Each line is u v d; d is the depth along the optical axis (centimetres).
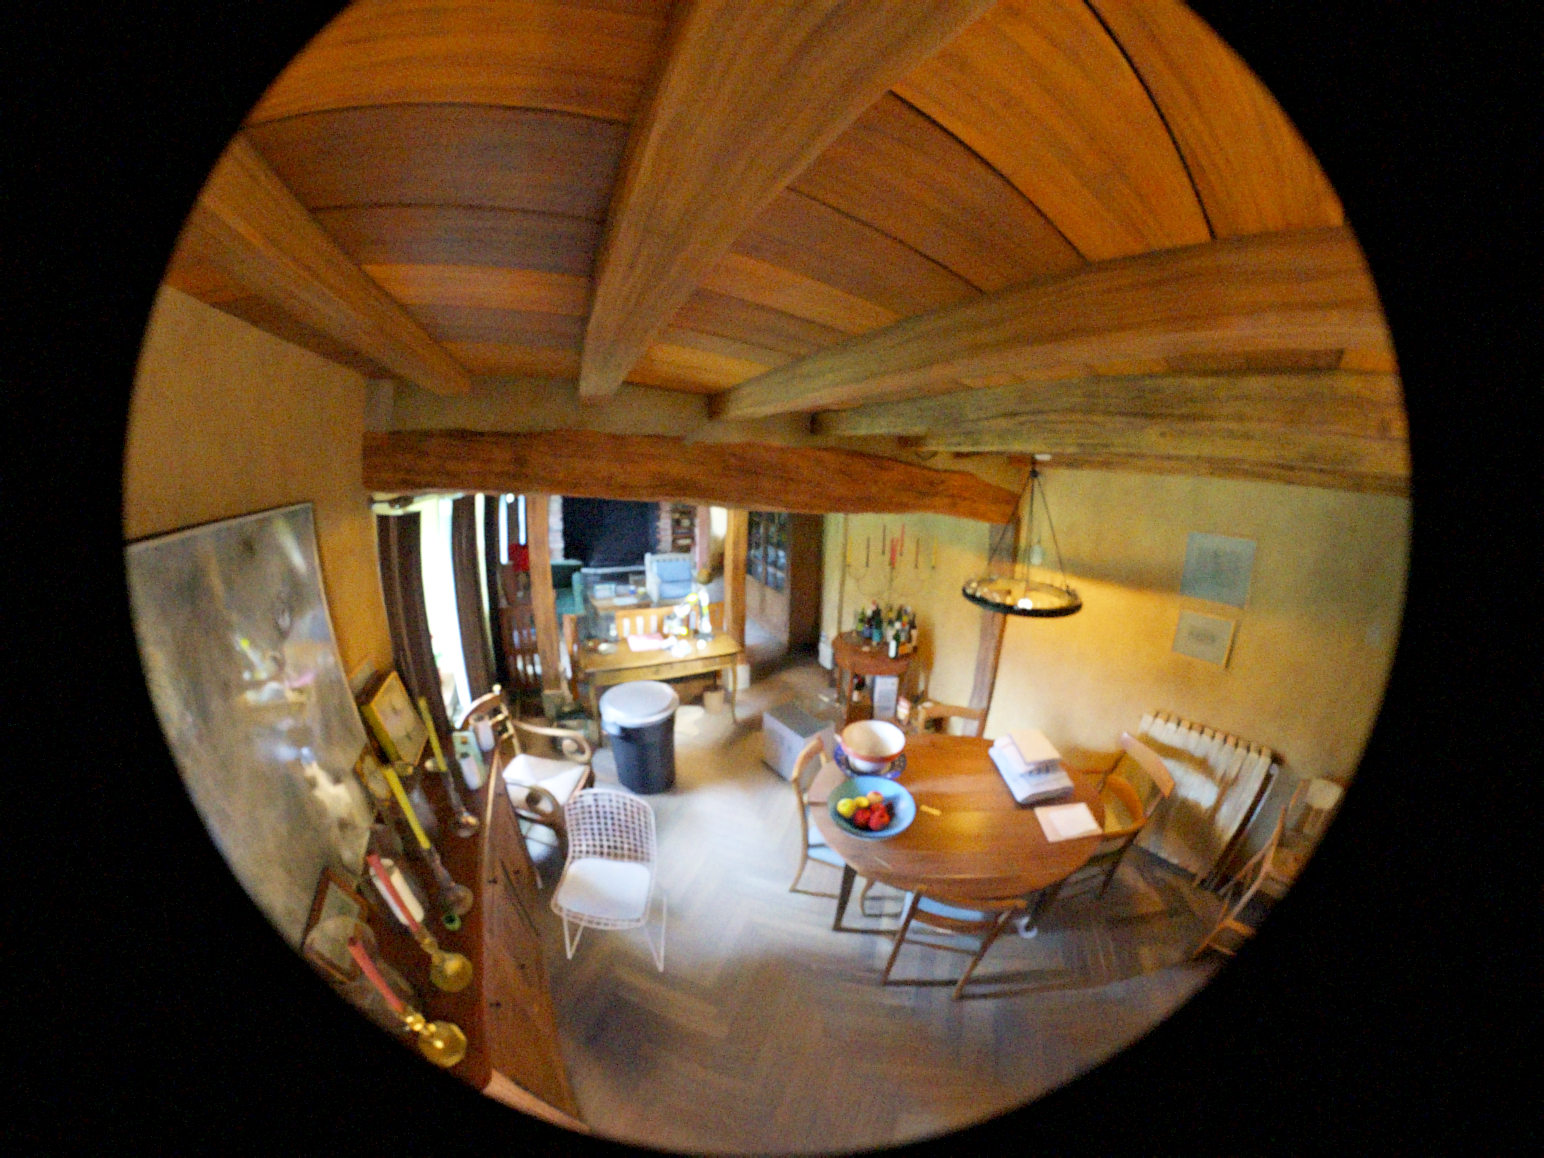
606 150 36.6
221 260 20.4
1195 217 25.9
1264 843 83.5
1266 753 100.0
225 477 51.2
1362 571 70.6
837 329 92.3
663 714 256.0
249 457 61.1
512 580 348.9
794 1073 74.5
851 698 345.3
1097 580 221.9
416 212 40.6
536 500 325.5
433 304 76.2
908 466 233.5
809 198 45.6
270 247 25.0
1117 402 81.3
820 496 215.0
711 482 197.0
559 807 175.7
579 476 173.7
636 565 798.8
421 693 154.4
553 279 71.1
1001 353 60.2
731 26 13.6
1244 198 19.0
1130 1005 61.5
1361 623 67.6
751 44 15.0
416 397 144.1
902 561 392.5
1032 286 53.0
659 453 187.0
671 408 187.4
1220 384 57.0
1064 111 22.1
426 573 244.0
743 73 17.2
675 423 187.6
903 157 34.9
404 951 46.5
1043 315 52.2
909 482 234.5
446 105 24.0
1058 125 24.0
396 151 27.6
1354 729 57.4
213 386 43.6
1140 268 37.4
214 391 44.2
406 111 22.4
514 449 162.5
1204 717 144.8
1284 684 104.1
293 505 81.4
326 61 11.2
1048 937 121.2
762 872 195.8
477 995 44.4
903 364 81.2
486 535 349.2
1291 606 107.8
